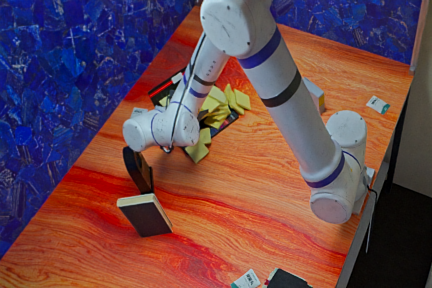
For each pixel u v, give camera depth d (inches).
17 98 56.31
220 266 60.08
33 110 58.97
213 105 68.14
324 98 74.08
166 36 80.26
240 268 59.92
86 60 64.85
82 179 66.95
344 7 74.03
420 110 87.10
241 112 71.87
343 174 51.27
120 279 59.35
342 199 51.74
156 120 53.31
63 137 64.94
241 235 62.25
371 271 98.72
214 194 65.46
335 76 76.41
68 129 65.38
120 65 71.57
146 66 77.51
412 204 106.68
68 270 60.04
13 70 54.74
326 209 53.88
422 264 99.38
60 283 59.17
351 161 54.21
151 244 61.74
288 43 80.38
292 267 59.91
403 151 98.74
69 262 60.59
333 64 77.77
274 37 38.36
